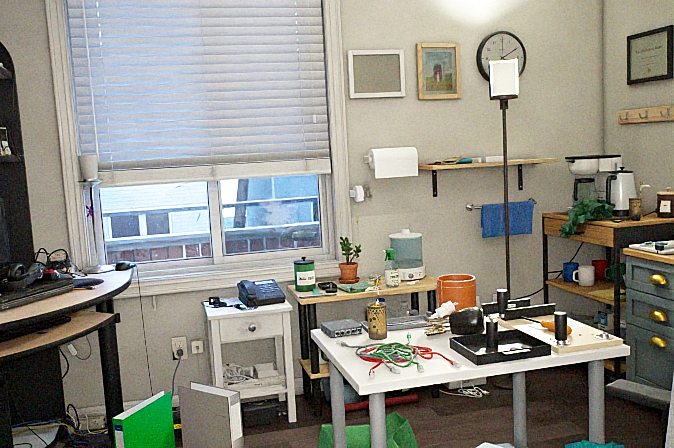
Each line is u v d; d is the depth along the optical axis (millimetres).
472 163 3390
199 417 2707
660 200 3198
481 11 3524
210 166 3244
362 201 3465
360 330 2005
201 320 3318
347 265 3326
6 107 2929
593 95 3740
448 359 1708
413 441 2266
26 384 3006
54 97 3050
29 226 3001
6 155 2710
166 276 3267
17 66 2999
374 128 3442
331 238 3492
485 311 2147
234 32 3233
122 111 3145
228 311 3021
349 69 3356
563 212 3648
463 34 3512
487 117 3593
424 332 1928
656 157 3393
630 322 2998
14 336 2444
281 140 3345
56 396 3043
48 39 3020
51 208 3094
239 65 3245
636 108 3504
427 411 3163
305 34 3327
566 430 2877
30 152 3048
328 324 2034
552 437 2818
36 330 2525
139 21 3116
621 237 3086
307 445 2871
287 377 3095
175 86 3183
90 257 3188
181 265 3360
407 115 3479
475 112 3573
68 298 2519
